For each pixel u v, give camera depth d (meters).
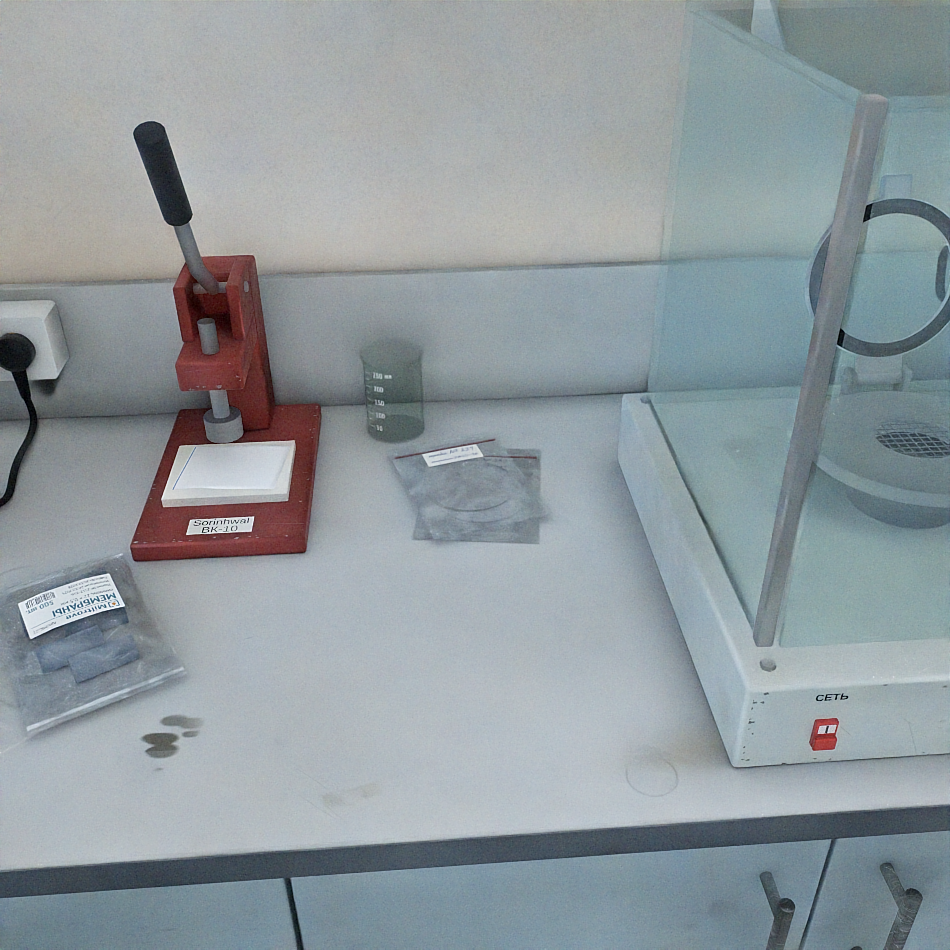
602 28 0.963
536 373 1.148
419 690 0.767
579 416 1.127
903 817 0.676
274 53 0.953
